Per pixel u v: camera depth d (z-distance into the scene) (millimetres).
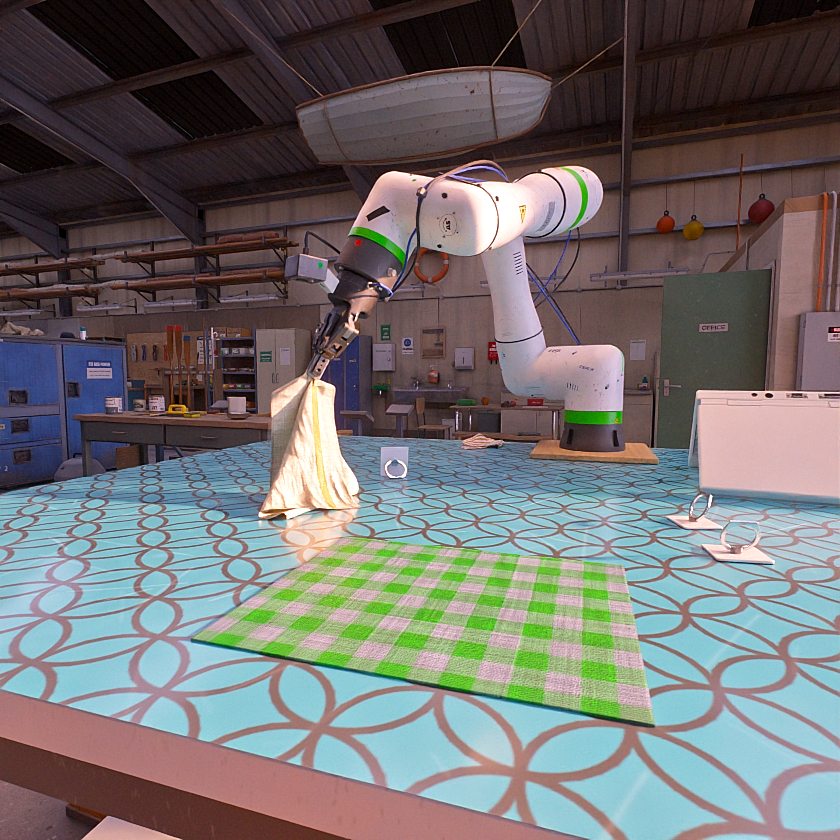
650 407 7220
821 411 875
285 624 399
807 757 263
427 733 280
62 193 10725
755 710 300
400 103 5117
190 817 295
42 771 329
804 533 641
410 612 420
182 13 6119
